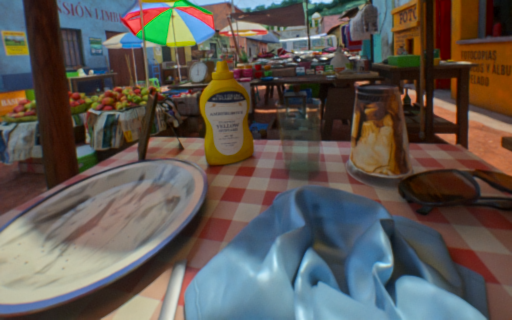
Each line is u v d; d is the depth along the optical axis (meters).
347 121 2.600
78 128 1.988
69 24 5.484
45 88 0.689
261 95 4.964
